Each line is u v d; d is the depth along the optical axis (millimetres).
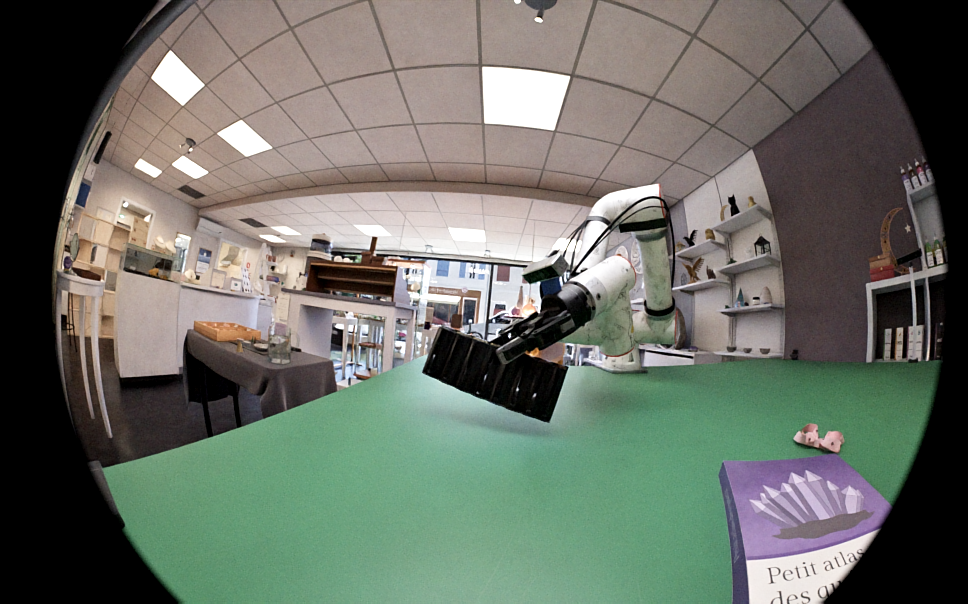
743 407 302
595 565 81
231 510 51
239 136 1393
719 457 172
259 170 2111
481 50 1088
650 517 116
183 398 748
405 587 60
